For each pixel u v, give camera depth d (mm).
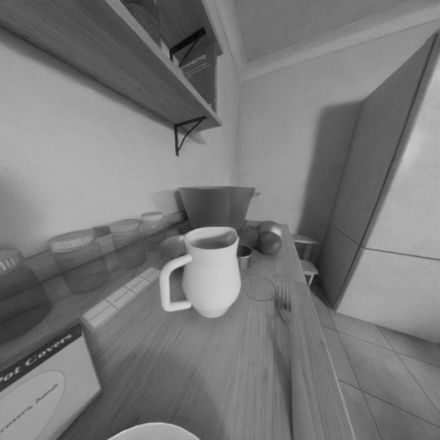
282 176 1445
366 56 915
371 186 799
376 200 748
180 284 258
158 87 342
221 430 95
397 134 646
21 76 213
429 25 751
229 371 131
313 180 1318
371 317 873
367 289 842
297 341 156
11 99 208
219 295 159
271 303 212
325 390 114
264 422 98
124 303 210
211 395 114
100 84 319
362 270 828
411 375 636
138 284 254
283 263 323
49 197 270
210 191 384
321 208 1353
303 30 914
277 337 162
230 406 107
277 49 1067
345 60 972
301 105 1188
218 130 1012
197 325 179
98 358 139
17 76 210
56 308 196
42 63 231
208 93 511
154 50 245
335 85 1042
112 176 383
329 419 98
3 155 211
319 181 1296
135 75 299
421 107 542
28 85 222
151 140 488
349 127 1078
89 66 267
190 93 371
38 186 253
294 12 810
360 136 961
